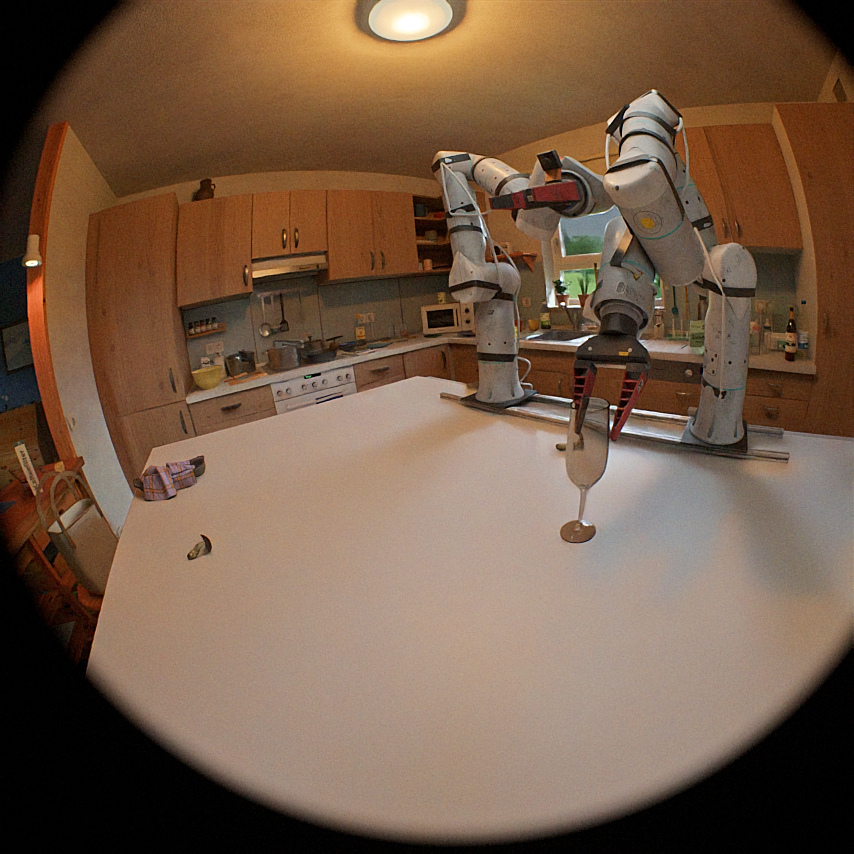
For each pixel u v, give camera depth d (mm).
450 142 2234
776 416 915
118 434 1013
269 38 601
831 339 620
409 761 84
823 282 615
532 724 121
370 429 946
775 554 194
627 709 107
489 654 226
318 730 103
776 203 822
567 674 177
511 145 2340
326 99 1282
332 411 1136
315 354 2031
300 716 114
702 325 1340
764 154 763
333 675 183
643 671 146
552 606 287
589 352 446
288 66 855
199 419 1445
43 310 394
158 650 110
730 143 906
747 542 249
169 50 347
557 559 373
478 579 358
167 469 506
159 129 776
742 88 708
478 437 833
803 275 834
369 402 1217
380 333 2931
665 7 423
